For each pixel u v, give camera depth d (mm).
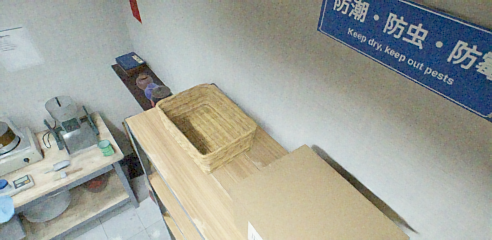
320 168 835
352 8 653
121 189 2709
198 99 1253
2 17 1839
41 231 2392
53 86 2258
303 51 849
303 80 904
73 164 2170
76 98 2426
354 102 776
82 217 2493
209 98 1261
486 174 581
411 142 687
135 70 2204
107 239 2606
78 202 2593
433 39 546
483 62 498
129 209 2827
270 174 811
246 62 1125
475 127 560
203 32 1308
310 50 825
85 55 2273
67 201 2458
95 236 2621
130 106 2810
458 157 612
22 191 1990
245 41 1069
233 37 1124
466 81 531
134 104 2825
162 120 1159
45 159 2192
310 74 867
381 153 775
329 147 940
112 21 2253
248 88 1197
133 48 2478
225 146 977
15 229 2339
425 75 586
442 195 681
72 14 2059
